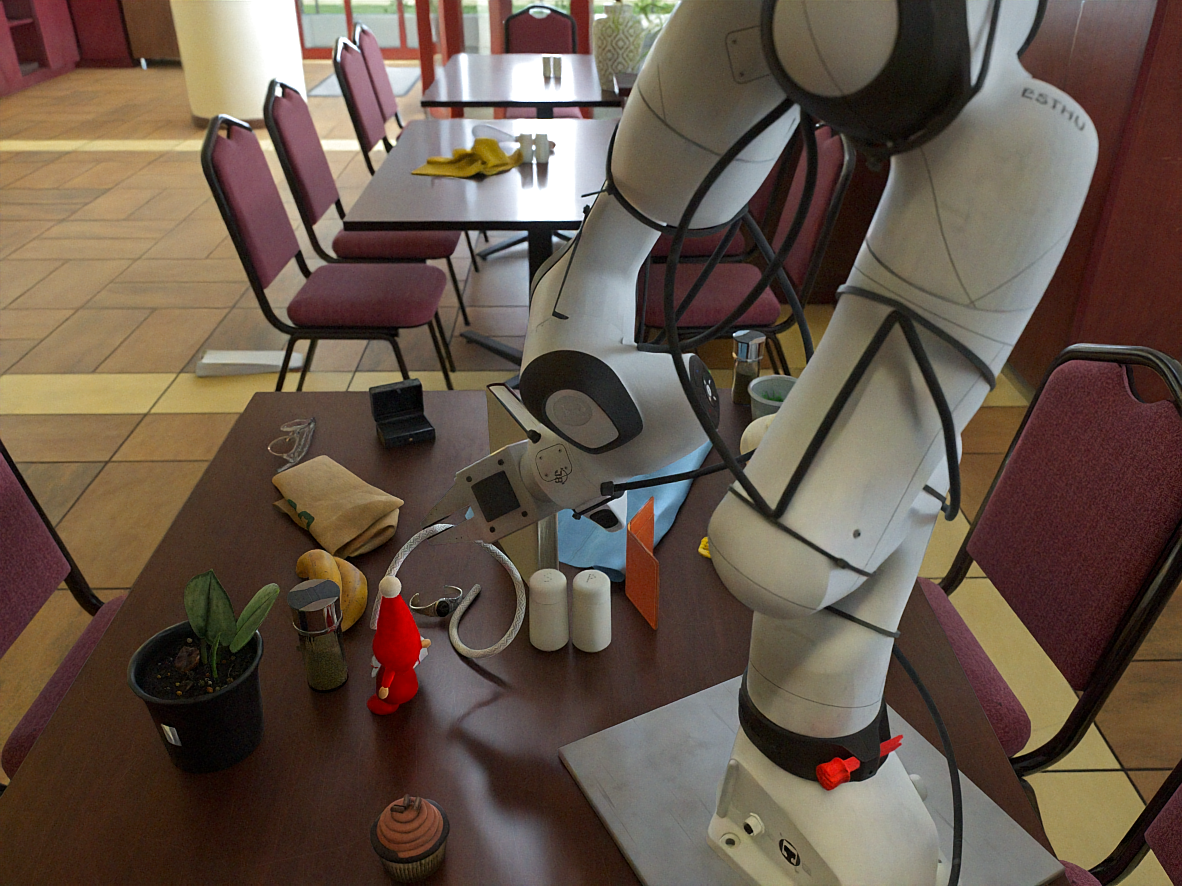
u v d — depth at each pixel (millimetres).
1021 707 1406
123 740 961
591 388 792
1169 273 2912
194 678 917
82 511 2663
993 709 1387
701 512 1318
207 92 6748
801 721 766
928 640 1095
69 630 2238
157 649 938
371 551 1237
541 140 2961
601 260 853
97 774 924
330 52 9592
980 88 494
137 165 5967
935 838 787
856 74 488
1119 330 2999
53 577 1531
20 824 875
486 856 848
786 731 775
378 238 3250
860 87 493
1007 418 3157
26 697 2052
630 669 1052
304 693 1019
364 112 4102
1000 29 519
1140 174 2762
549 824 877
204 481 1381
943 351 578
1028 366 3289
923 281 561
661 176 648
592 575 1053
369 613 1131
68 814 885
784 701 766
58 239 4711
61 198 5330
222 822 878
